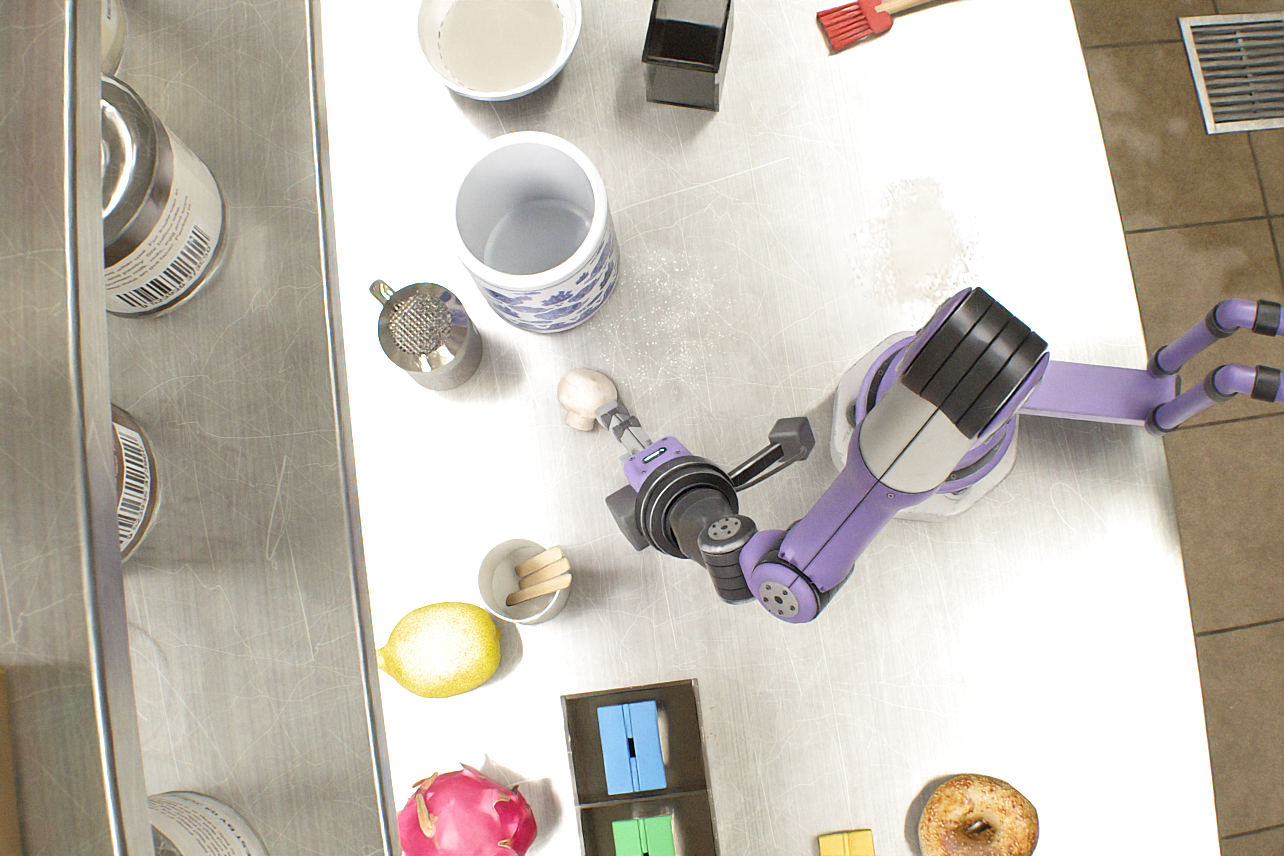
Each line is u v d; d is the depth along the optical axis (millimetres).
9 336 435
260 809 754
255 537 777
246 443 785
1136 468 1191
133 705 439
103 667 421
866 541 855
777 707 1174
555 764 1174
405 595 1200
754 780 1165
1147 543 1181
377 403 1226
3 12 454
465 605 1148
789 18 1265
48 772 413
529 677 1186
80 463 430
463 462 1215
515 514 1207
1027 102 1245
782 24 1265
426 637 1123
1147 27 2194
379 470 1217
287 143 811
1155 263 2134
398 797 1174
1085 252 1221
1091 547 1182
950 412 755
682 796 1107
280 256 801
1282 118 2161
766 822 1159
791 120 1250
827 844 1140
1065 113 1242
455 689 1134
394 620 1197
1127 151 2163
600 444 1213
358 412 1226
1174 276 2130
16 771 414
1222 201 2145
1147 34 2192
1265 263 2127
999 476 1148
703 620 1187
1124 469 1191
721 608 1188
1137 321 1210
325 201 811
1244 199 2144
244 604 771
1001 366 735
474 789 1104
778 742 1169
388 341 1138
